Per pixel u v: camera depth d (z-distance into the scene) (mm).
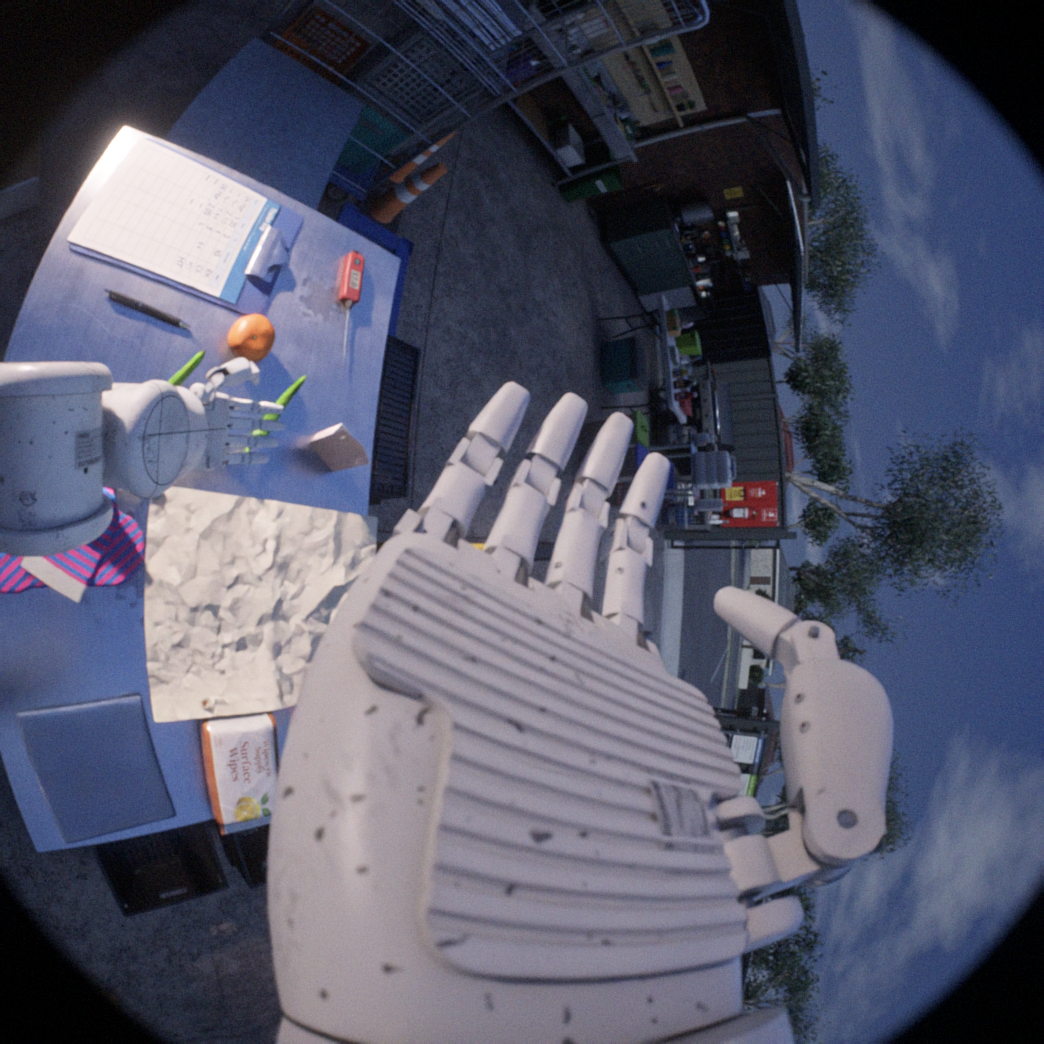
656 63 1827
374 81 805
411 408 1413
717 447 4803
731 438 4708
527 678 53
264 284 468
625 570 125
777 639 94
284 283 499
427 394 1960
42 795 184
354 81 781
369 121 977
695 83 2005
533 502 120
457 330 2130
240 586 473
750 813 52
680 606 6849
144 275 313
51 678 237
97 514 143
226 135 502
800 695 69
